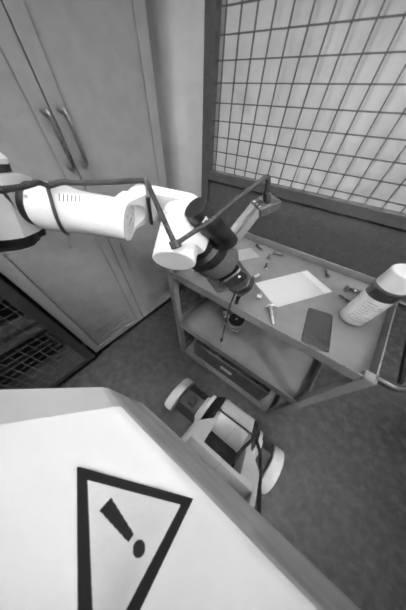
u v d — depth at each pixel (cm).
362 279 64.6
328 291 62.0
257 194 81.7
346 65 51.8
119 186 80.1
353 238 70.5
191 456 9.0
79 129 61.0
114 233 28.4
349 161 63.3
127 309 128.1
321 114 60.4
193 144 92.0
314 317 55.0
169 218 27.9
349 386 45.6
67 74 53.0
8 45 43.7
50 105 53.4
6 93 47.4
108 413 5.4
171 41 71.7
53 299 85.7
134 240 101.2
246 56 62.3
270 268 69.6
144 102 70.3
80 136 62.2
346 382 46.0
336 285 63.9
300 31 52.8
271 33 56.1
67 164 63.1
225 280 39.4
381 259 69.4
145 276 123.4
